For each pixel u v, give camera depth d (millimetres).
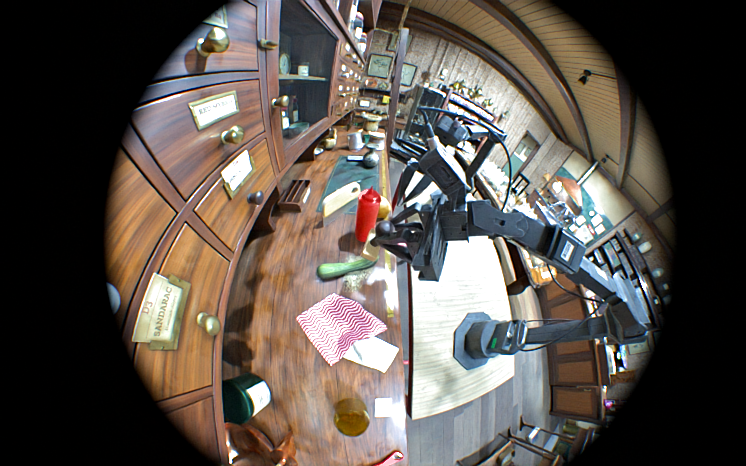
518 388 716
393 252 227
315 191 529
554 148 1929
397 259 1483
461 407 659
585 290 804
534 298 1609
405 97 1893
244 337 194
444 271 478
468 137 283
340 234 451
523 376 818
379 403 202
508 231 132
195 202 56
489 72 1103
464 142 2693
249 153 130
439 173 127
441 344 337
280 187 271
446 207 170
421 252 165
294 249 383
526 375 819
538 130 1806
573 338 84
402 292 1304
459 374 281
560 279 1253
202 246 72
